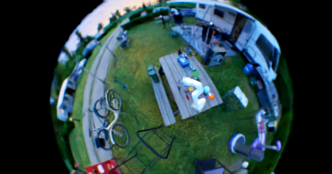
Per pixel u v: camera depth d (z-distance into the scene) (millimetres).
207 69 2314
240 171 1123
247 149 895
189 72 1488
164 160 1739
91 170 545
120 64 2841
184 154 1747
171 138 1768
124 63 2810
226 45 2677
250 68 1768
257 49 1073
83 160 1615
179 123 1971
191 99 1342
